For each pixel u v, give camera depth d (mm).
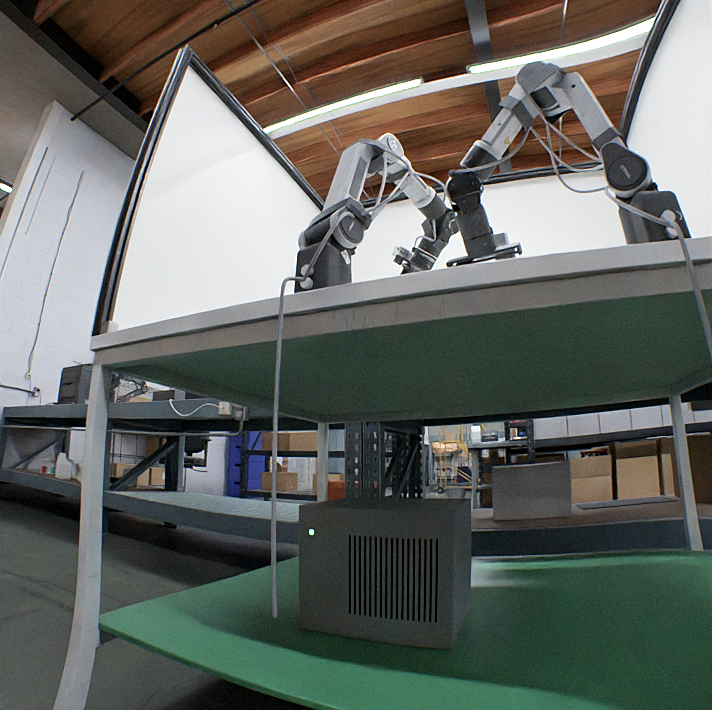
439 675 499
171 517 2014
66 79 3634
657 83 975
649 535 1185
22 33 3228
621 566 937
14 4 2996
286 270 1538
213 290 1134
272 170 1494
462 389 1102
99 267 4512
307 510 751
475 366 847
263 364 832
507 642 590
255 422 2834
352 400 1273
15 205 3453
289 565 1207
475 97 4368
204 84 1112
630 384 1095
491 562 1185
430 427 8471
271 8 3242
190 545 2315
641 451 3093
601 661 498
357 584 676
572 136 4805
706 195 842
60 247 3971
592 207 1454
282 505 2446
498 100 4038
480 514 1901
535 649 552
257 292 1344
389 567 665
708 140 801
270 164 1483
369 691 461
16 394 3377
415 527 669
